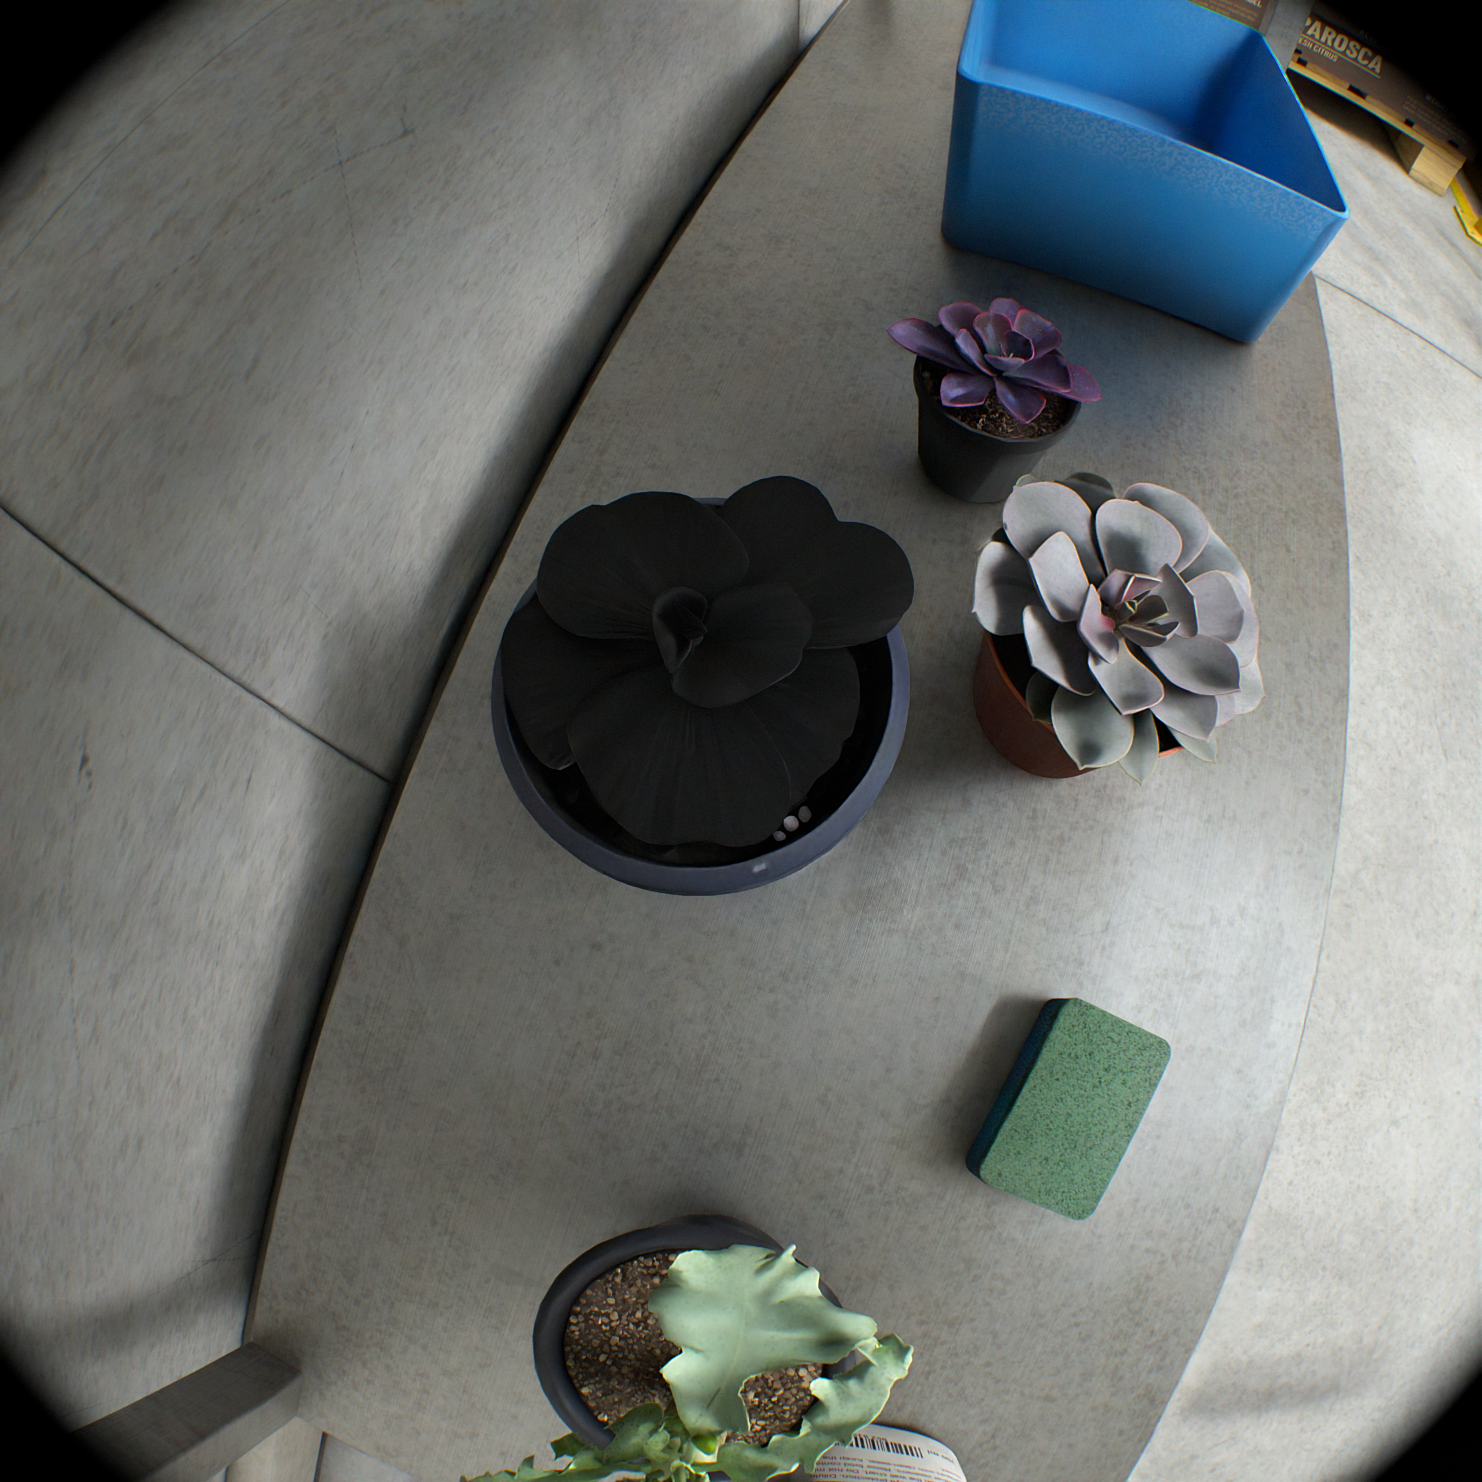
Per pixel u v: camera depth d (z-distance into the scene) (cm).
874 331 50.4
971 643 44.5
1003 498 46.5
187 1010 39.3
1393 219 94.9
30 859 26.0
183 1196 39.9
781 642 30.2
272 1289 35.6
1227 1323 55.7
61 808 27.6
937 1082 38.7
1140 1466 51.8
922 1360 34.6
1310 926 39.8
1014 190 45.2
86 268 19.5
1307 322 51.7
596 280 62.3
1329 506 46.8
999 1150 34.7
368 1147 38.1
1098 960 39.9
